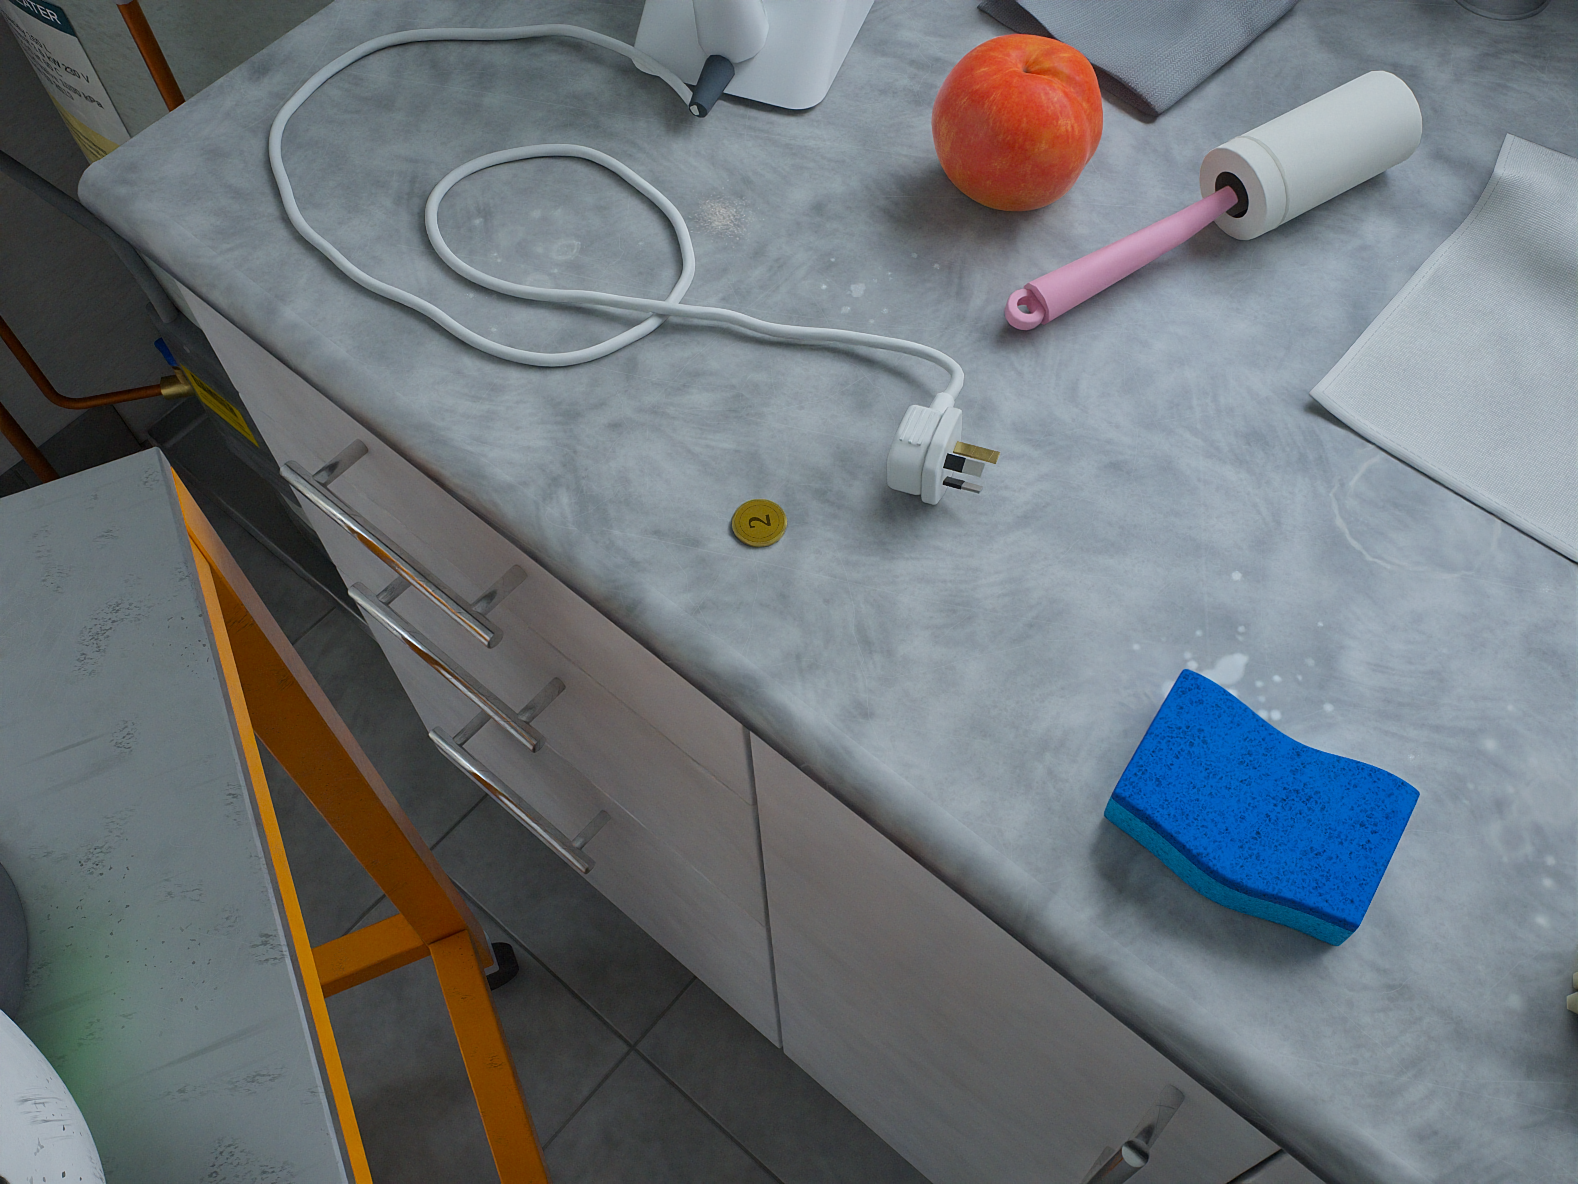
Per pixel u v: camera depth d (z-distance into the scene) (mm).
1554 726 601
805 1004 1081
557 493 667
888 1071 1045
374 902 1504
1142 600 634
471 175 768
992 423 682
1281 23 814
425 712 1342
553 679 899
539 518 662
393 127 787
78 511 697
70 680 652
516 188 763
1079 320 712
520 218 753
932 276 728
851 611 634
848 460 673
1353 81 731
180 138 786
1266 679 614
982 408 687
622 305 711
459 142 781
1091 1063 704
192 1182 546
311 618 1672
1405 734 600
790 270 731
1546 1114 526
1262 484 662
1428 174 755
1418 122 723
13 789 626
